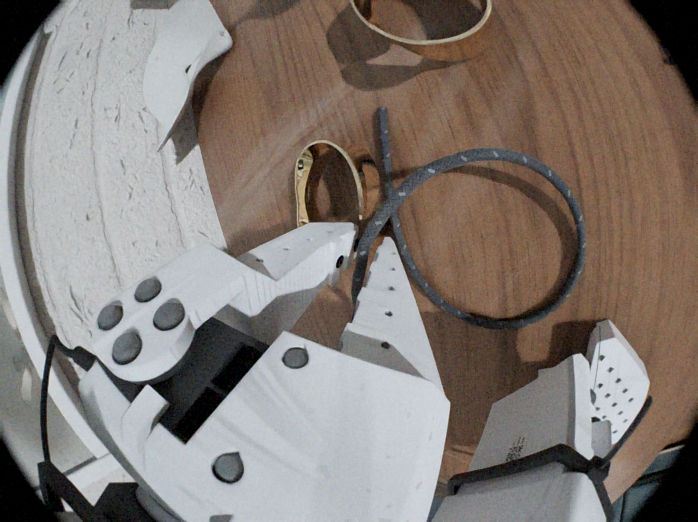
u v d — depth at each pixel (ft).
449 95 0.292
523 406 0.221
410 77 0.313
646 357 0.177
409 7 0.251
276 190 0.597
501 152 0.219
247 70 0.514
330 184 0.488
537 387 0.223
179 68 0.607
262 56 0.467
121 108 0.571
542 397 0.200
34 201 0.342
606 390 0.207
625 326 0.209
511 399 0.256
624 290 0.206
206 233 0.877
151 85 0.614
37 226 0.361
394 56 0.310
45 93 0.266
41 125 0.301
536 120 0.231
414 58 0.294
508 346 0.364
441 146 0.332
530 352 0.338
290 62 0.429
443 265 0.400
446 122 0.313
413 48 0.251
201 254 0.165
